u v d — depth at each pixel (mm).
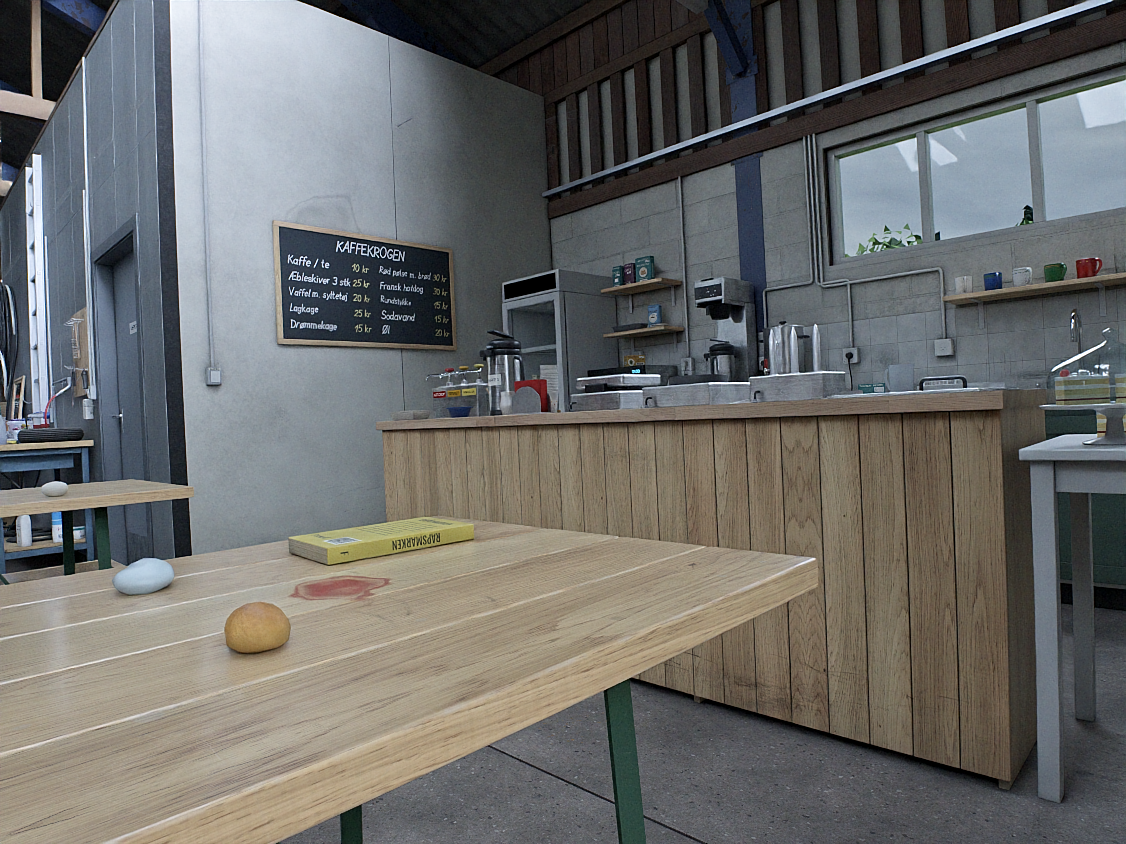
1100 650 2356
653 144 5016
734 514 2004
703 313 4725
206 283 3782
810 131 4126
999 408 1506
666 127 4877
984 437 1550
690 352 4800
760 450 1939
